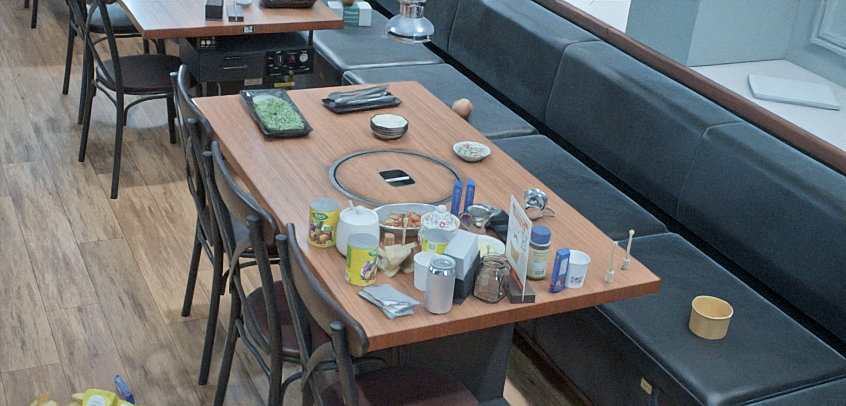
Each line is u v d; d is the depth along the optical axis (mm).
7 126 4891
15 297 3646
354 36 5090
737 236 3318
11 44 5861
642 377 3010
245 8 4402
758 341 2985
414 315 2426
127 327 3553
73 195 4352
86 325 3540
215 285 3198
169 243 4080
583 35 4220
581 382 3299
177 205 4365
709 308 3049
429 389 2649
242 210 2531
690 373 2822
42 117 5021
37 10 6109
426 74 4710
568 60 4095
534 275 2612
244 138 3218
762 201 3238
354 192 2965
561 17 4476
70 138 4842
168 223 4221
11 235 4016
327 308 2143
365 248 2474
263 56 4364
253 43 4429
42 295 3673
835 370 2918
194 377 3345
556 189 3766
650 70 3914
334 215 2639
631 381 3061
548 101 4199
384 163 3159
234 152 3121
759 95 3589
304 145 3216
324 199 2682
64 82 5271
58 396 3195
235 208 2570
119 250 3996
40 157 4637
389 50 4954
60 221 4149
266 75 4417
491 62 4569
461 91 4569
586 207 3653
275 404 2741
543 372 3560
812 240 3070
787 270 3146
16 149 4684
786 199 3158
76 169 4567
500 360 3323
